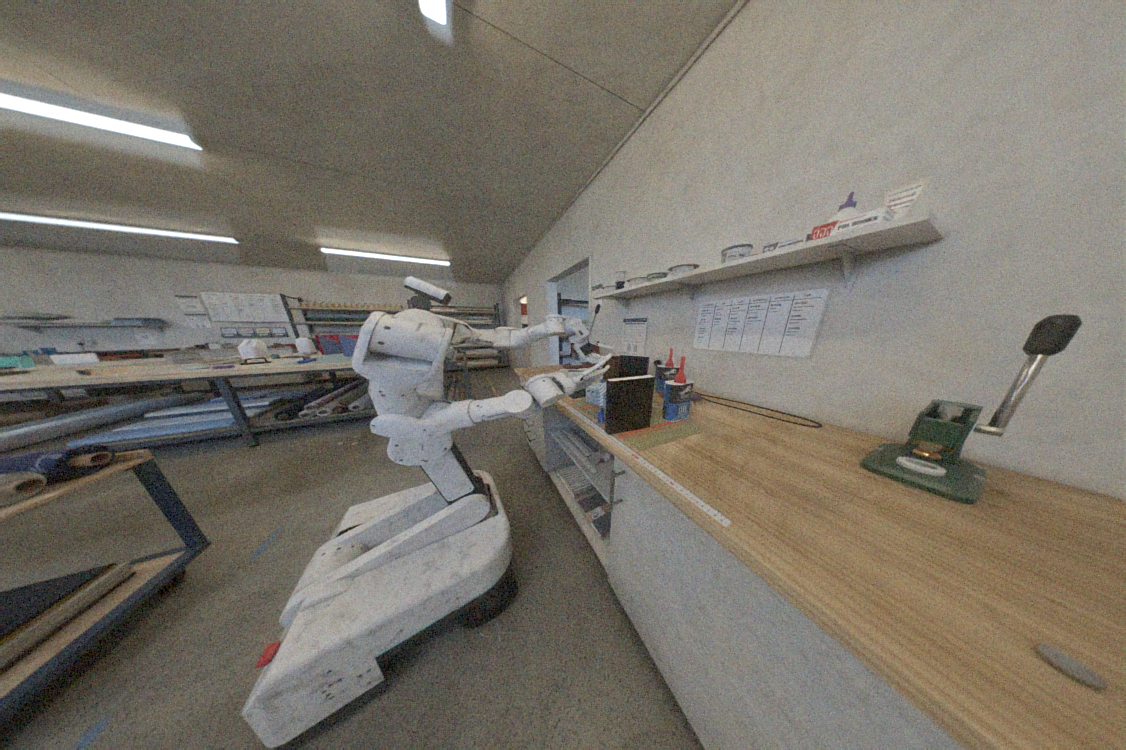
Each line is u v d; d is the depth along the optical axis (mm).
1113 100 341
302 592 575
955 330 475
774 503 363
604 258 1537
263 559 926
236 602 780
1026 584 247
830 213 607
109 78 915
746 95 733
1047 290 396
